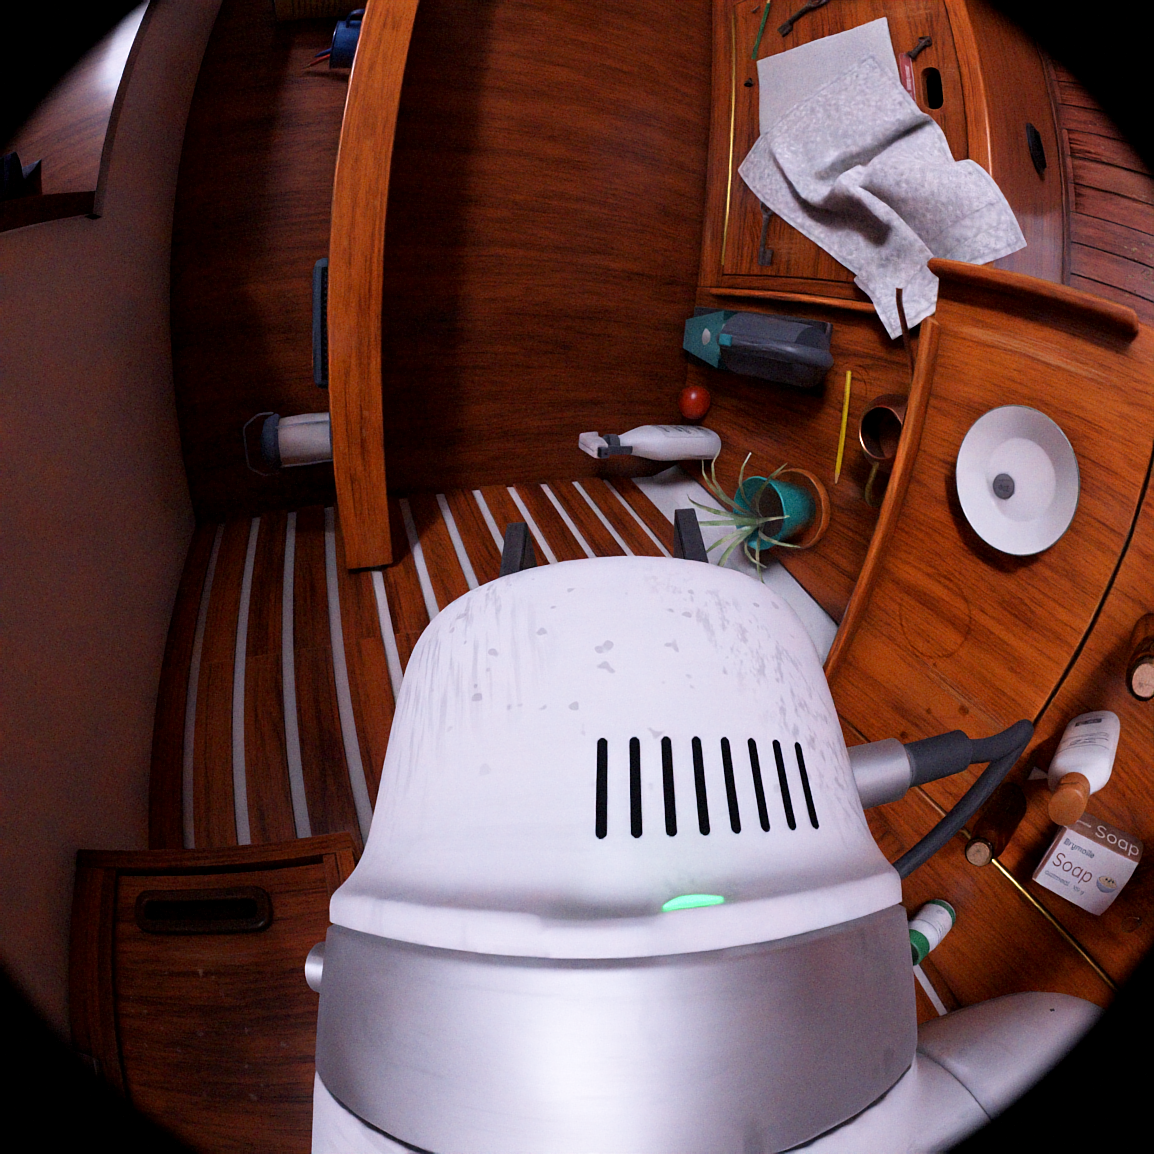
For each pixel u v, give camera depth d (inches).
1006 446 10.04
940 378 11.90
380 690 19.84
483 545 28.65
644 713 2.09
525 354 30.43
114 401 13.97
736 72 21.44
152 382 18.06
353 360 19.86
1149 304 12.15
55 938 4.14
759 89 20.47
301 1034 5.68
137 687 14.58
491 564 27.47
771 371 23.99
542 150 23.73
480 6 16.08
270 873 9.23
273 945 7.49
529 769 1.98
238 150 16.18
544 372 31.57
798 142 19.96
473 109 20.67
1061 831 7.35
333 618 22.65
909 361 17.46
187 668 17.96
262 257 20.49
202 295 19.78
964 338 10.66
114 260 11.43
